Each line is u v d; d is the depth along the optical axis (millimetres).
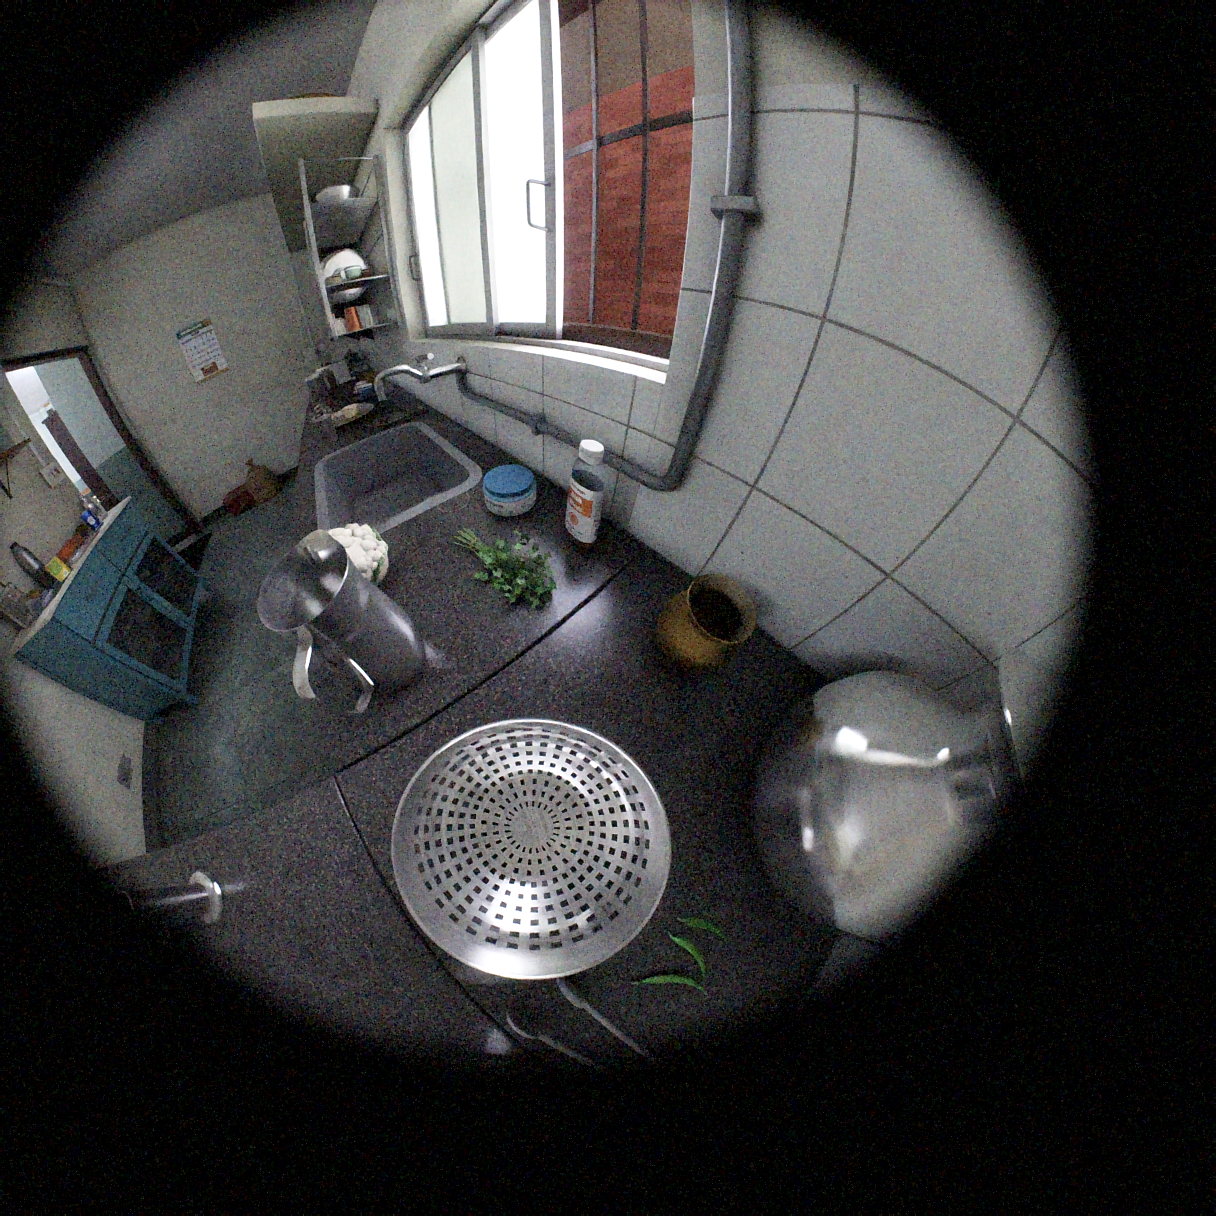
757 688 256
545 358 445
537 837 162
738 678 272
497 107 227
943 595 94
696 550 376
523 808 186
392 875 121
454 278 647
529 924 85
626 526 484
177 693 561
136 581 569
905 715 65
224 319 1142
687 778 196
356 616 206
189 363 1088
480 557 438
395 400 1193
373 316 1000
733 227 131
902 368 92
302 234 1017
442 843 144
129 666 364
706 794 177
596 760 203
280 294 1363
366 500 906
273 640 1022
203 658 841
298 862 102
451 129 303
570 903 102
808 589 240
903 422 107
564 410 474
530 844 157
